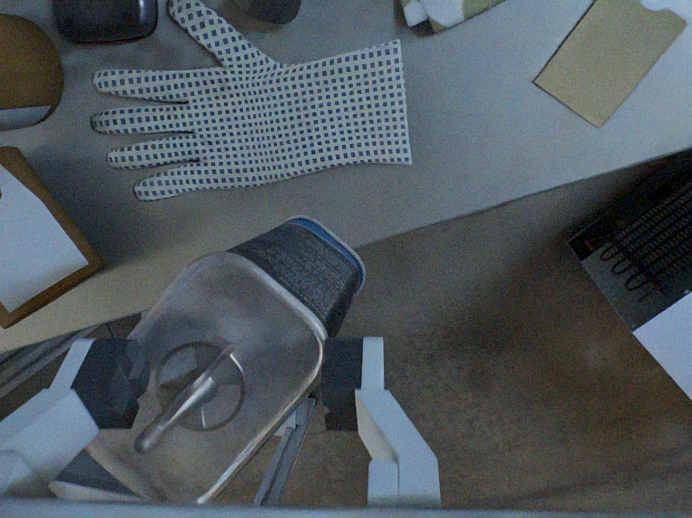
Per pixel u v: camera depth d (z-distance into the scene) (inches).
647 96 15.97
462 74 16.59
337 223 18.52
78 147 19.23
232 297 6.04
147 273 20.21
